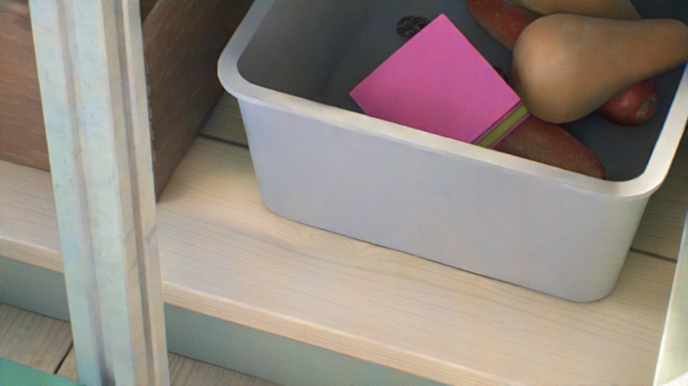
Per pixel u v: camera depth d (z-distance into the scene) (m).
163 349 1.032
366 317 1.204
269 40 1.223
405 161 1.166
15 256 1.253
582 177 1.120
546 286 1.208
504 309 1.210
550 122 1.263
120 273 0.951
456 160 1.148
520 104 1.235
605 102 1.266
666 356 1.078
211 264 1.231
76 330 0.997
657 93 1.299
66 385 1.024
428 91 1.243
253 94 1.161
